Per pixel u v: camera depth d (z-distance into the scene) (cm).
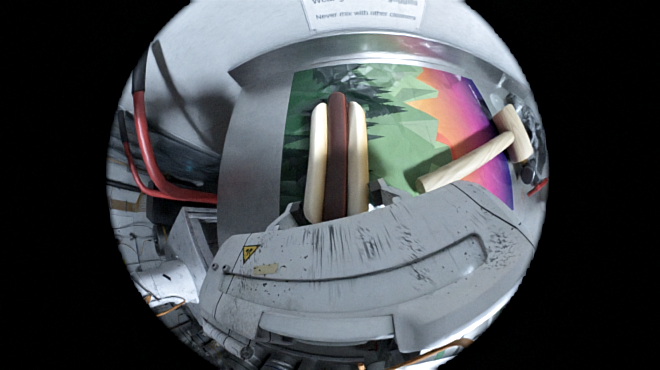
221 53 15.9
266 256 6.9
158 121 24.9
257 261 6.6
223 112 34.6
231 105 32.6
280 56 19.6
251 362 41.4
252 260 6.8
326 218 11.4
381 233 6.0
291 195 17.3
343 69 20.7
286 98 21.3
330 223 7.9
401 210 6.6
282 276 5.4
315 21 14.1
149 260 53.8
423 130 16.0
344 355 65.1
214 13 6.9
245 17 10.5
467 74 16.3
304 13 12.4
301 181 17.5
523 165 8.9
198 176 125.8
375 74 19.3
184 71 15.1
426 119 16.2
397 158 15.9
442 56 15.6
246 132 21.3
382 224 6.4
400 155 15.9
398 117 17.0
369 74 19.5
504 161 11.7
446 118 15.6
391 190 9.7
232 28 11.6
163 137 45.9
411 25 12.3
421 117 16.4
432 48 14.7
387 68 19.3
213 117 35.4
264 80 24.0
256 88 23.9
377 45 17.5
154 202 64.1
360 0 9.7
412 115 16.7
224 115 36.1
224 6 6.6
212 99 27.8
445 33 11.0
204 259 24.9
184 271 21.7
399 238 5.3
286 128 19.6
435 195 6.3
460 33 9.0
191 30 7.4
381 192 10.6
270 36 15.9
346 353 66.0
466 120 14.8
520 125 6.8
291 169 18.1
